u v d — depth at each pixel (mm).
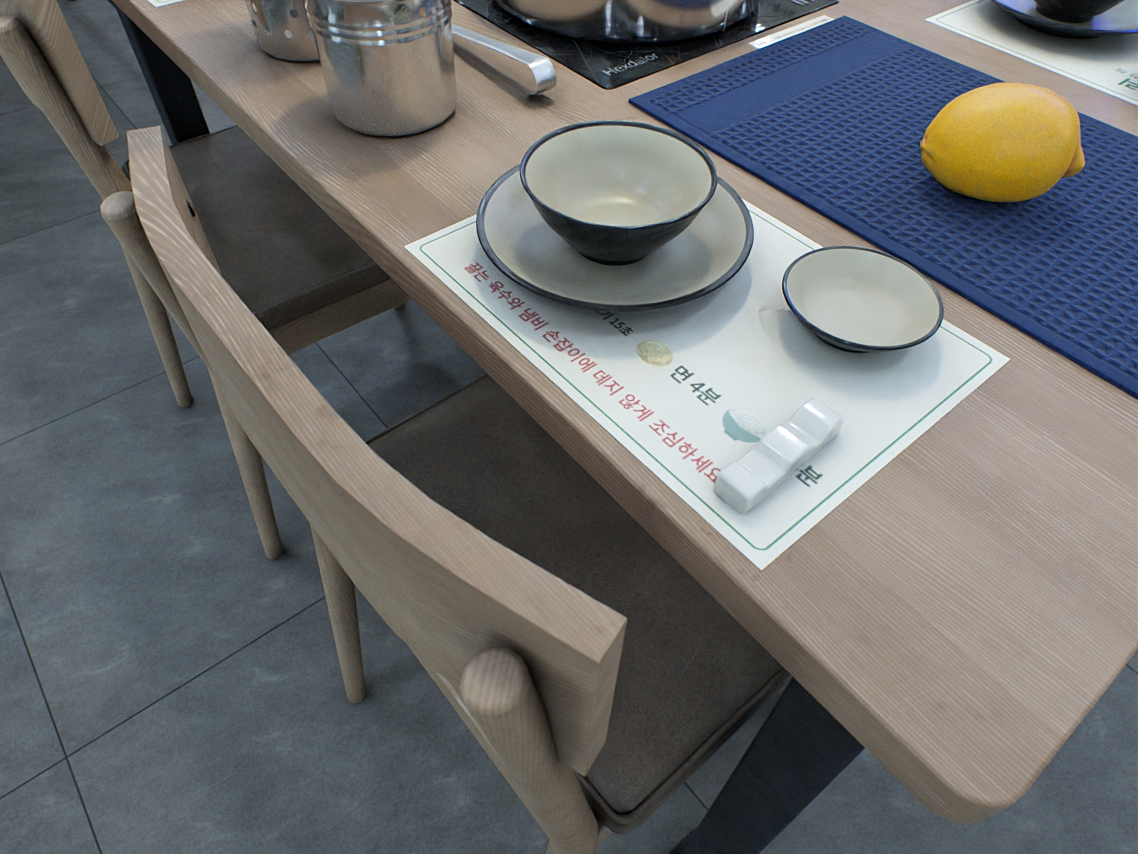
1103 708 1028
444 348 1459
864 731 305
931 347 427
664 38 664
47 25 583
